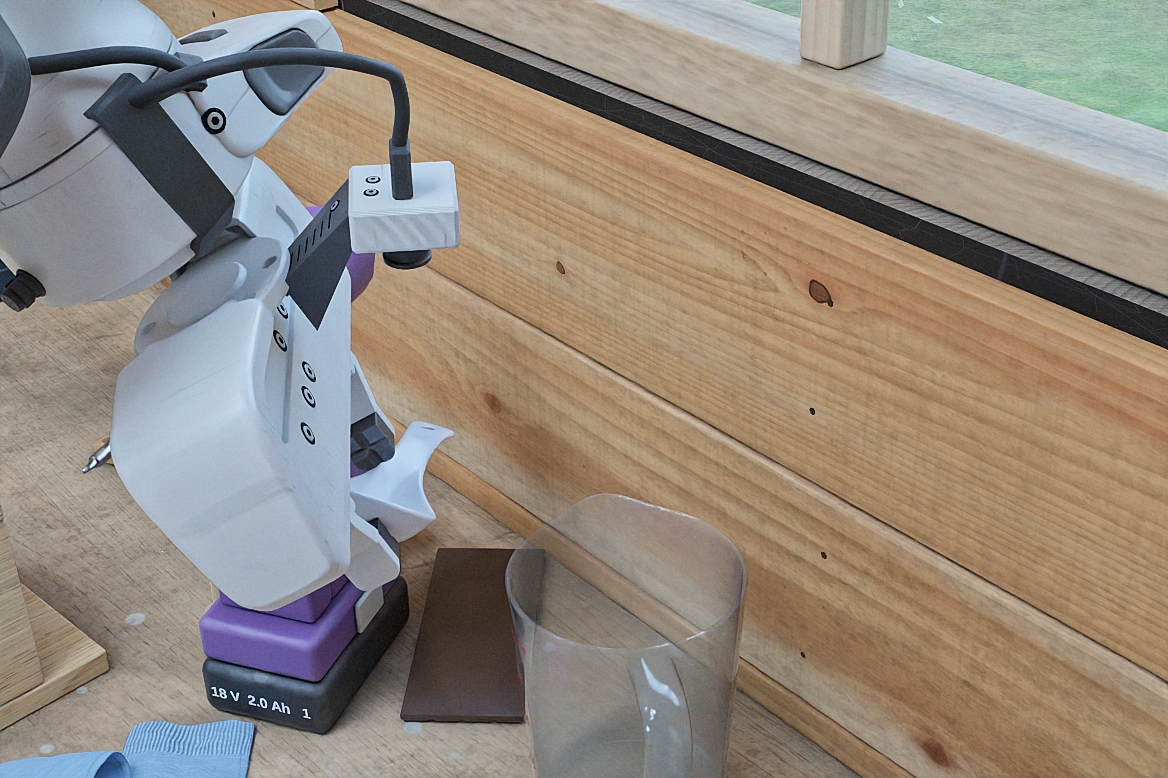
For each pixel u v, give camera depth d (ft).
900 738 2.852
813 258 2.601
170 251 1.691
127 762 2.962
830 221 2.588
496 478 3.634
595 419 3.247
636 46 2.901
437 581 3.424
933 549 2.620
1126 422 2.235
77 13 1.604
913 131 2.473
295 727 3.068
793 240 2.623
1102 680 2.436
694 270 2.842
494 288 3.364
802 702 3.051
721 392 2.902
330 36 1.844
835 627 2.886
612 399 3.176
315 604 2.990
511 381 3.443
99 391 4.178
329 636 3.006
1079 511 2.355
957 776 2.769
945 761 2.780
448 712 3.077
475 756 3.007
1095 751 2.499
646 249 2.926
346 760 3.006
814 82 2.597
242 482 1.639
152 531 3.643
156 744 3.023
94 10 1.623
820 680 2.972
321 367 1.932
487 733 3.059
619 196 2.934
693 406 2.980
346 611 3.061
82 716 3.126
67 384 4.212
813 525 2.835
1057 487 2.371
